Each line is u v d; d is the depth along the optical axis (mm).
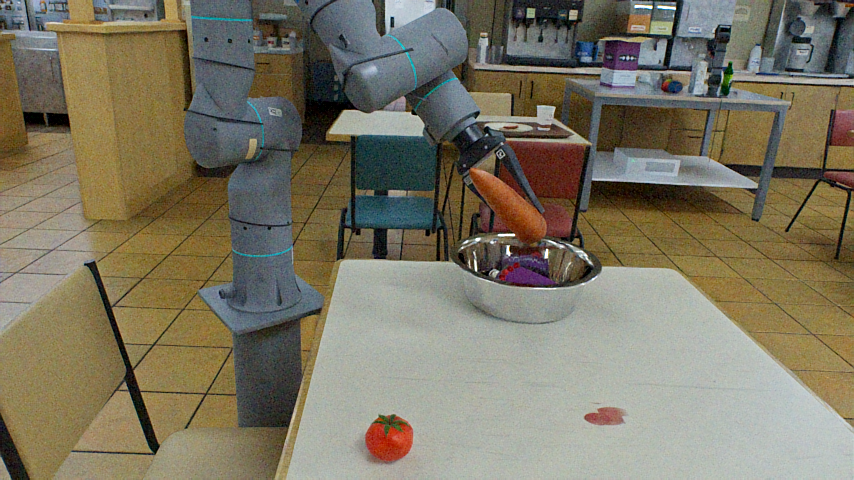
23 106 6322
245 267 1234
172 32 4319
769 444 779
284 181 1207
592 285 1233
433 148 2341
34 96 6286
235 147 1102
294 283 1304
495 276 1124
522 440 766
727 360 973
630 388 886
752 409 849
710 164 4893
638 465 731
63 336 950
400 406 822
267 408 1331
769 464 742
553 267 1222
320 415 796
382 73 950
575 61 5203
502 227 2528
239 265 1240
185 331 2486
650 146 5431
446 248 2584
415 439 759
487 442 759
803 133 5384
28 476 823
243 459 1148
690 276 3268
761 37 5812
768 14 5742
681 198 4776
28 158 5117
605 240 3761
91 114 3526
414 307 1106
